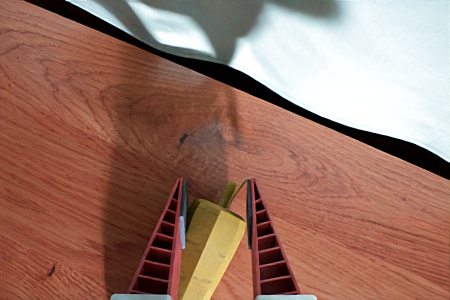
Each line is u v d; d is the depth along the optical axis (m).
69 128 0.353
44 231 0.341
